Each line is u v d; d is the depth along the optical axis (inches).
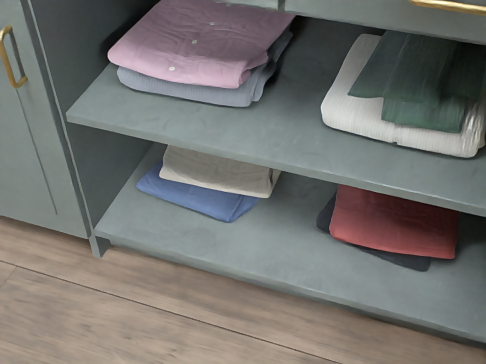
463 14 31.83
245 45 49.06
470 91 44.00
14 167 53.30
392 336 53.29
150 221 57.50
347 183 43.51
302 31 55.45
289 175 60.98
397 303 50.75
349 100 45.41
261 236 55.91
